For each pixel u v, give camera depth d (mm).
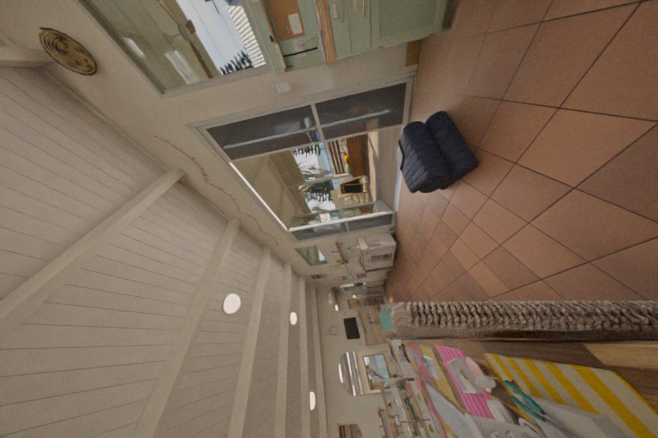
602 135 684
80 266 1148
